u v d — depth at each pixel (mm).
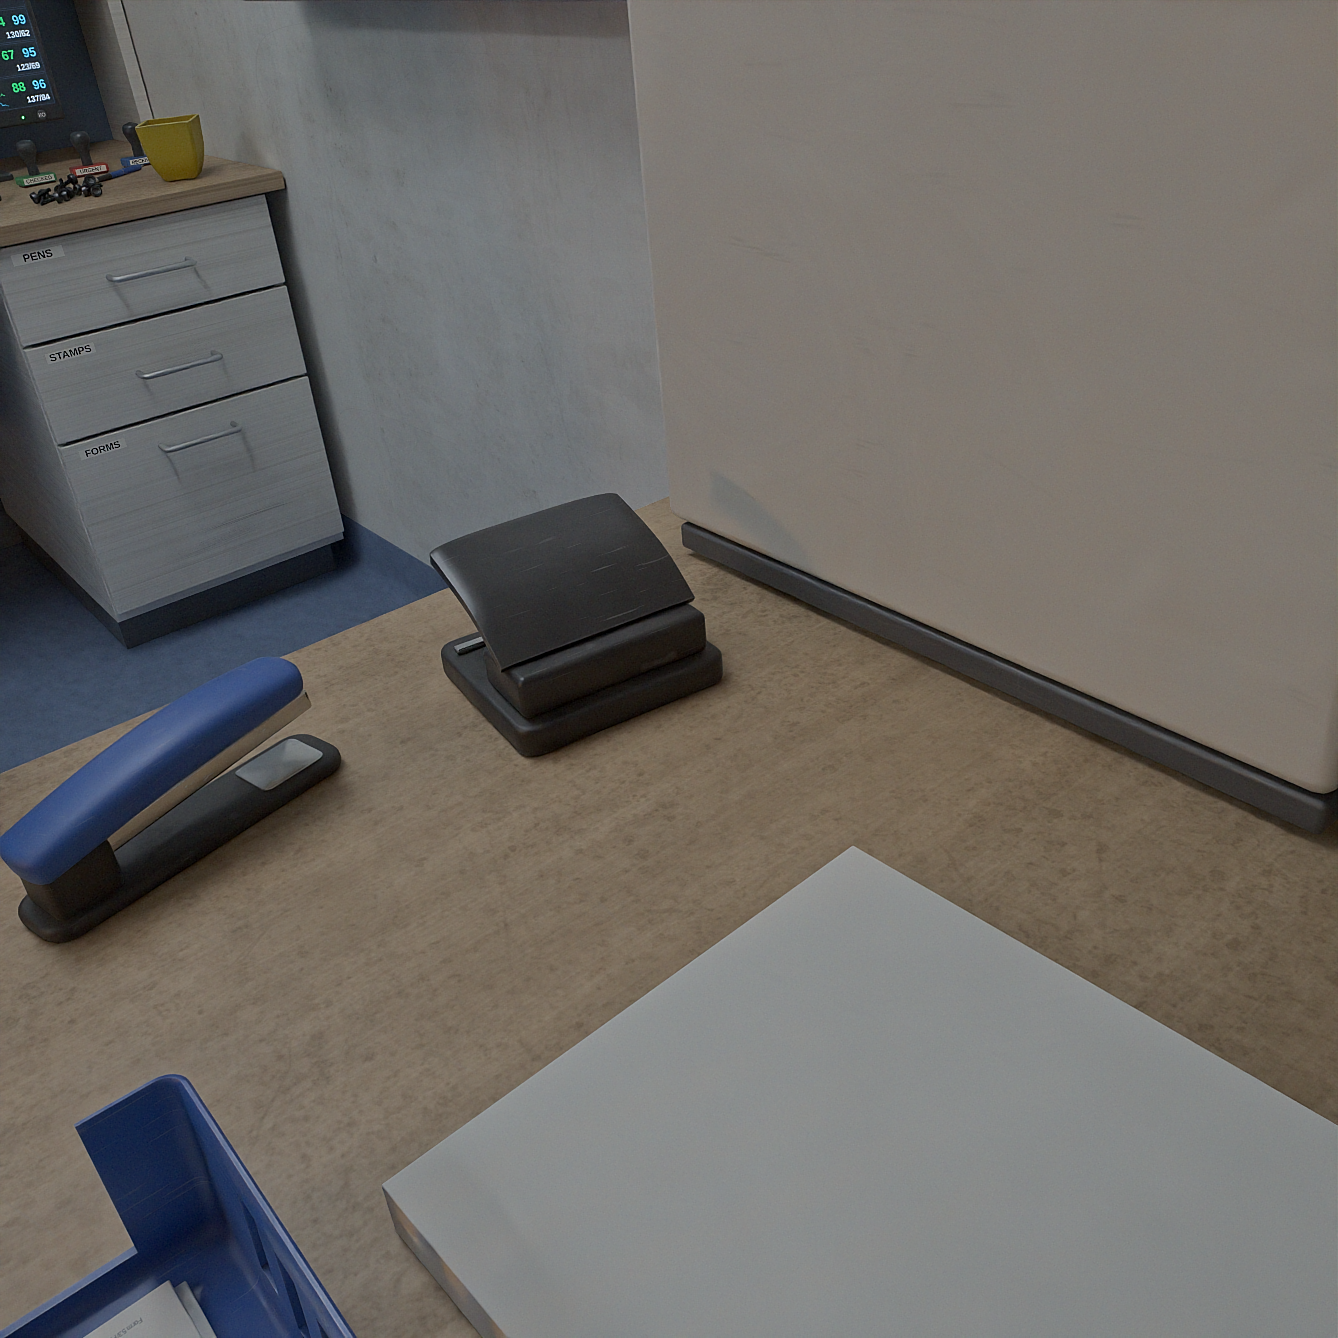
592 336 1571
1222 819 512
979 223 500
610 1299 333
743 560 710
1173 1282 325
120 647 2282
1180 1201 345
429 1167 373
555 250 1560
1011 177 481
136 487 2109
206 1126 340
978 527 564
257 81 2012
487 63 1516
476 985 465
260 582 2393
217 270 2066
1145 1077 381
